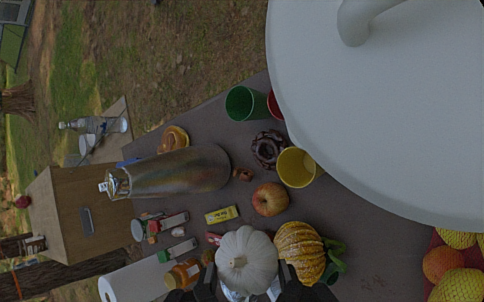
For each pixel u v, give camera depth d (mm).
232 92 513
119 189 438
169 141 736
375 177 141
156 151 865
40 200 1120
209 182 586
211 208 713
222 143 665
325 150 160
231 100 526
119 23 2653
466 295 248
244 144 618
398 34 124
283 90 175
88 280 4155
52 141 4771
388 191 138
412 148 125
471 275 259
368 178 144
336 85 148
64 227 927
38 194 1139
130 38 2518
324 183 498
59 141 4438
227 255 216
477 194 108
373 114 136
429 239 385
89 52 3241
